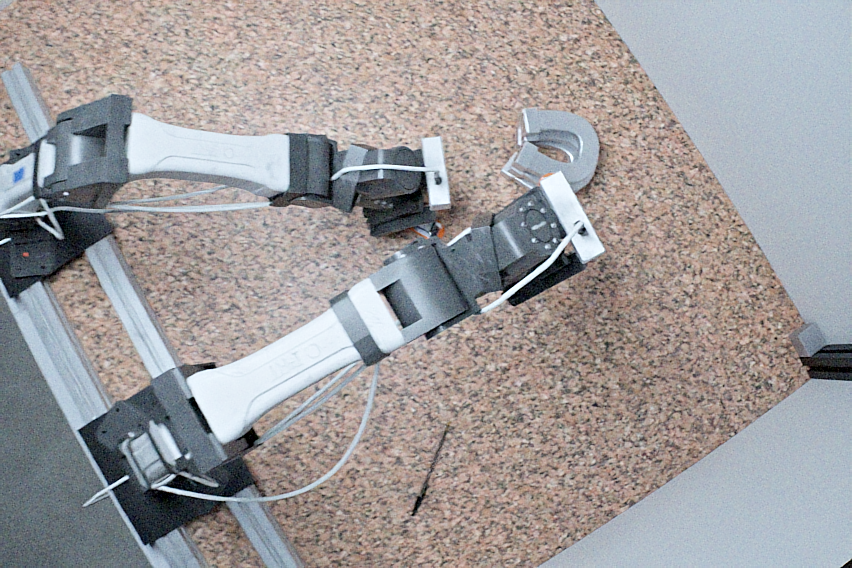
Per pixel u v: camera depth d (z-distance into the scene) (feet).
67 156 2.420
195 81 3.697
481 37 3.730
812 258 3.195
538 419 3.521
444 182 3.026
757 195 3.367
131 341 3.550
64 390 3.530
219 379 2.033
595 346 3.560
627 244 3.616
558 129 3.459
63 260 3.439
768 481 2.776
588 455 3.502
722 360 3.555
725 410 3.528
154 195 3.631
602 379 3.543
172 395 2.011
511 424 3.518
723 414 3.525
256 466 3.488
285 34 3.727
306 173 2.724
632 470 3.495
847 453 2.537
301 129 3.671
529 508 3.473
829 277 3.138
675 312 3.580
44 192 2.720
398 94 3.693
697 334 3.569
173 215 3.620
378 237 3.613
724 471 3.168
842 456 2.543
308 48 3.719
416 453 3.500
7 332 5.895
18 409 5.824
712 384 3.542
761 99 2.902
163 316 3.565
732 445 3.405
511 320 3.572
